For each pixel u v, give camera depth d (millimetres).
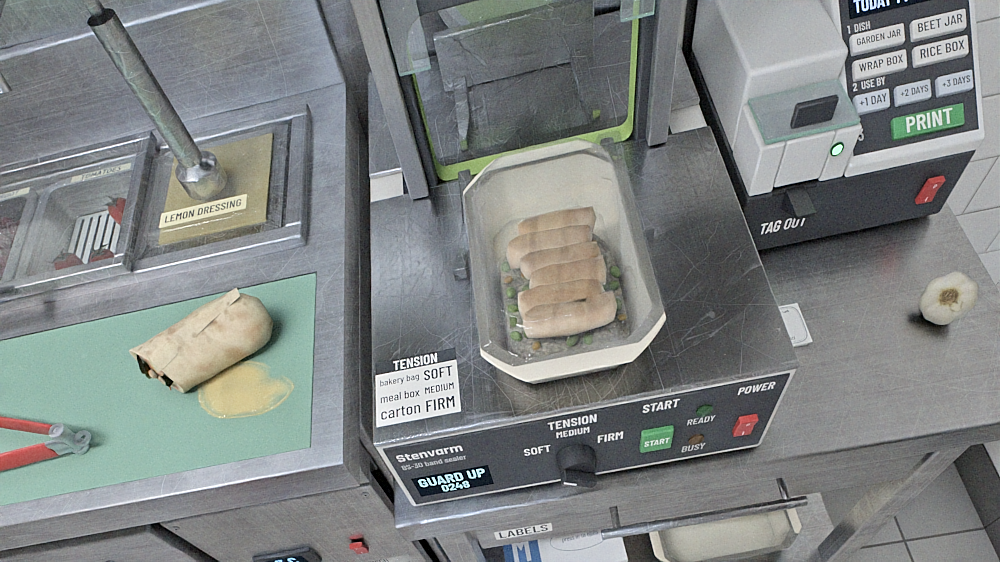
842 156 576
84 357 586
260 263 600
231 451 513
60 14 626
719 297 498
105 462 530
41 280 601
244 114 705
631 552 1050
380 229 593
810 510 1031
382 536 716
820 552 996
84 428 549
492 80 657
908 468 689
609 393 478
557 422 494
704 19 651
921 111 577
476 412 491
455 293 545
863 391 590
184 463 516
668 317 498
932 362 591
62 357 590
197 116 712
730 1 606
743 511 649
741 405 503
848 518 885
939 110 571
